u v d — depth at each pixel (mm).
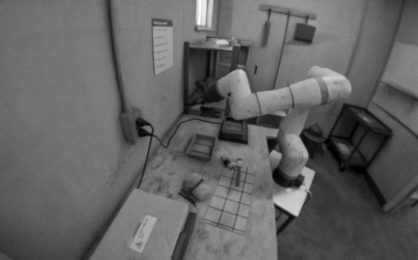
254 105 633
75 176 342
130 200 460
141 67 571
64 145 305
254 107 635
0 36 138
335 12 1457
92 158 400
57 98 273
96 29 331
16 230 178
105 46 377
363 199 1415
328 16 1508
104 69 394
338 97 543
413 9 946
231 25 1875
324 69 633
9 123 180
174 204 466
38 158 241
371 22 1354
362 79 1741
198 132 976
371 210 1273
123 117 491
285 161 790
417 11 900
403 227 998
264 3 1643
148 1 501
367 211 1273
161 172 694
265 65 2038
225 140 916
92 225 401
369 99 1835
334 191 1564
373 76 1667
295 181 815
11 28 151
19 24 161
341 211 1329
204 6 1468
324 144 2366
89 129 379
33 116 225
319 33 1645
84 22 291
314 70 698
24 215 201
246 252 421
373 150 1654
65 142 307
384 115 1534
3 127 170
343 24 1495
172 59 820
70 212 322
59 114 284
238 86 671
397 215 1138
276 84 2131
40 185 244
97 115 401
